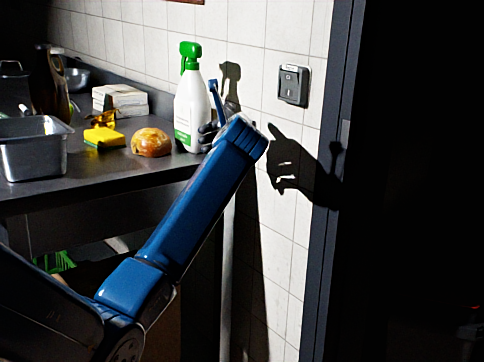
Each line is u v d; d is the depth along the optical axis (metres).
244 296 1.541
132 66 1.806
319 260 1.233
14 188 1.060
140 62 1.754
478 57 3.250
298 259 1.305
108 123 1.488
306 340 1.336
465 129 5.365
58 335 0.563
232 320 1.624
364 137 1.114
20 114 1.615
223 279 1.469
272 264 1.397
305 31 1.131
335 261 1.206
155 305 0.760
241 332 1.595
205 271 1.698
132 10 1.721
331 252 1.199
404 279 1.551
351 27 1.027
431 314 1.486
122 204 1.243
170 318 1.478
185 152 1.334
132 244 2.136
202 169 0.866
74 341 0.594
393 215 1.916
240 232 1.488
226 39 1.357
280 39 1.197
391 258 1.678
